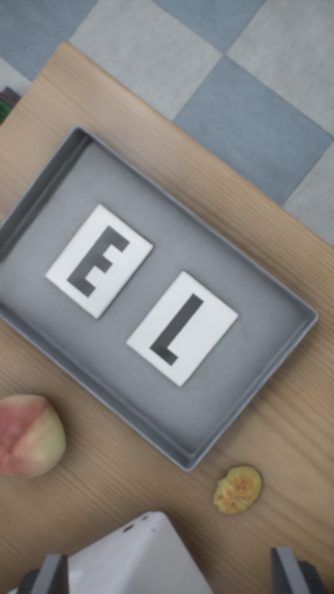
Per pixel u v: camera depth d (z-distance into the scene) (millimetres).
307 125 1412
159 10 1451
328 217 1412
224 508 658
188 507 686
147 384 684
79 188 688
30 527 713
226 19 1430
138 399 686
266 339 665
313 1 1402
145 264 680
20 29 1499
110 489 698
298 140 1416
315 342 661
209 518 683
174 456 656
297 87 1413
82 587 562
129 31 1462
